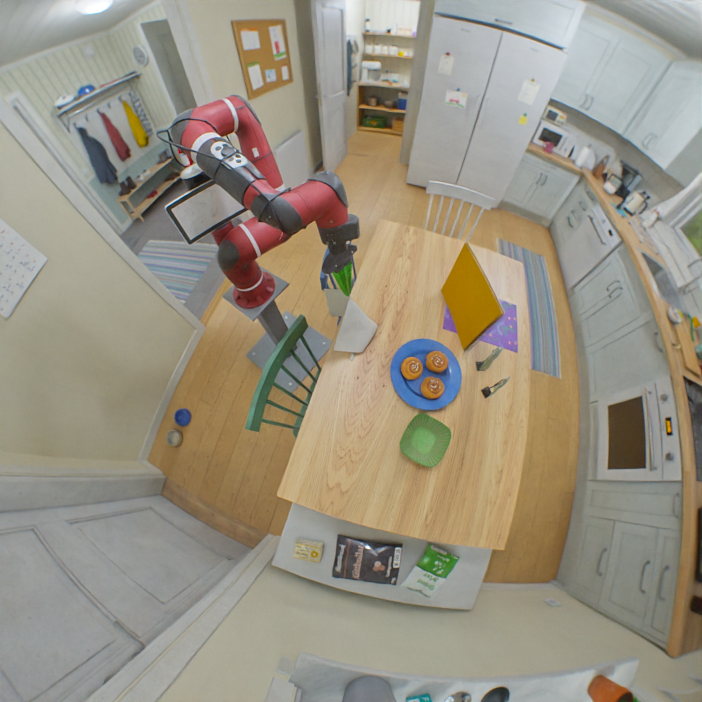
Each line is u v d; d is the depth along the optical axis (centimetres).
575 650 35.4
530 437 143.1
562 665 30.5
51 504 52.0
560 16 57.1
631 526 65.5
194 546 94.0
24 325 51.6
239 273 83.2
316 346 172.5
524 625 57.8
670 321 79.3
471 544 62.5
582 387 152.5
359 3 153.6
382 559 78.5
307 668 31.4
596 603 58.5
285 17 96.0
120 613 34.0
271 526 125.1
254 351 171.4
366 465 75.6
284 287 106.0
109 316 95.3
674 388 66.0
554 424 145.4
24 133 27.8
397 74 260.6
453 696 25.1
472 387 85.6
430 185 121.0
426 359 90.0
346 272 69.2
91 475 78.5
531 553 108.8
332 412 83.0
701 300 73.3
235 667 29.2
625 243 111.2
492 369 88.3
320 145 256.1
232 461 141.3
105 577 42.8
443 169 223.7
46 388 64.7
